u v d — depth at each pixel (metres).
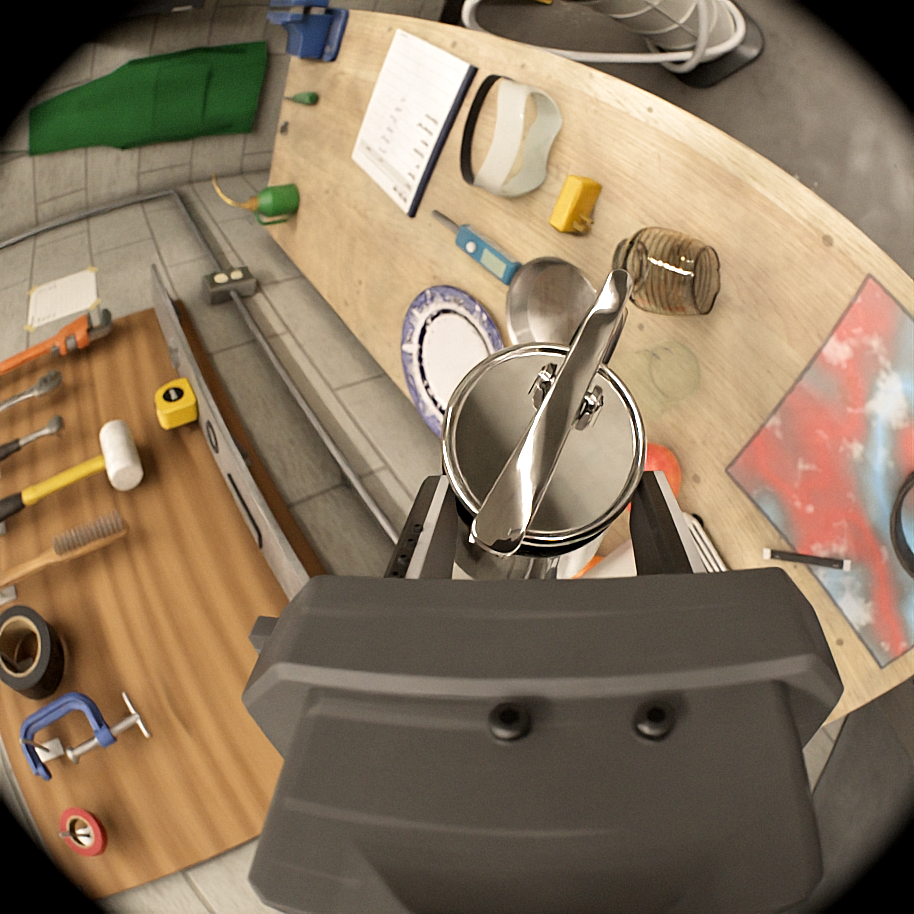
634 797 0.056
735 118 0.998
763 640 0.071
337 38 0.730
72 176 1.065
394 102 0.697
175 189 1.318
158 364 0.856
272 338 1.016
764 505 0.498
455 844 0.054
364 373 1.023
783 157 0.951
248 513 0.667
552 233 0.597
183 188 1.390
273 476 0.809
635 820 0.053
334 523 0.789
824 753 0.723
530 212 0.609
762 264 0.414
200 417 0.772
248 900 0.400
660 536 0.117
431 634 0.083
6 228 0.983
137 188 1.292
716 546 0.565
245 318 0.998
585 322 0.134
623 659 0.074
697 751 0.060
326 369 1.000
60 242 1.051
